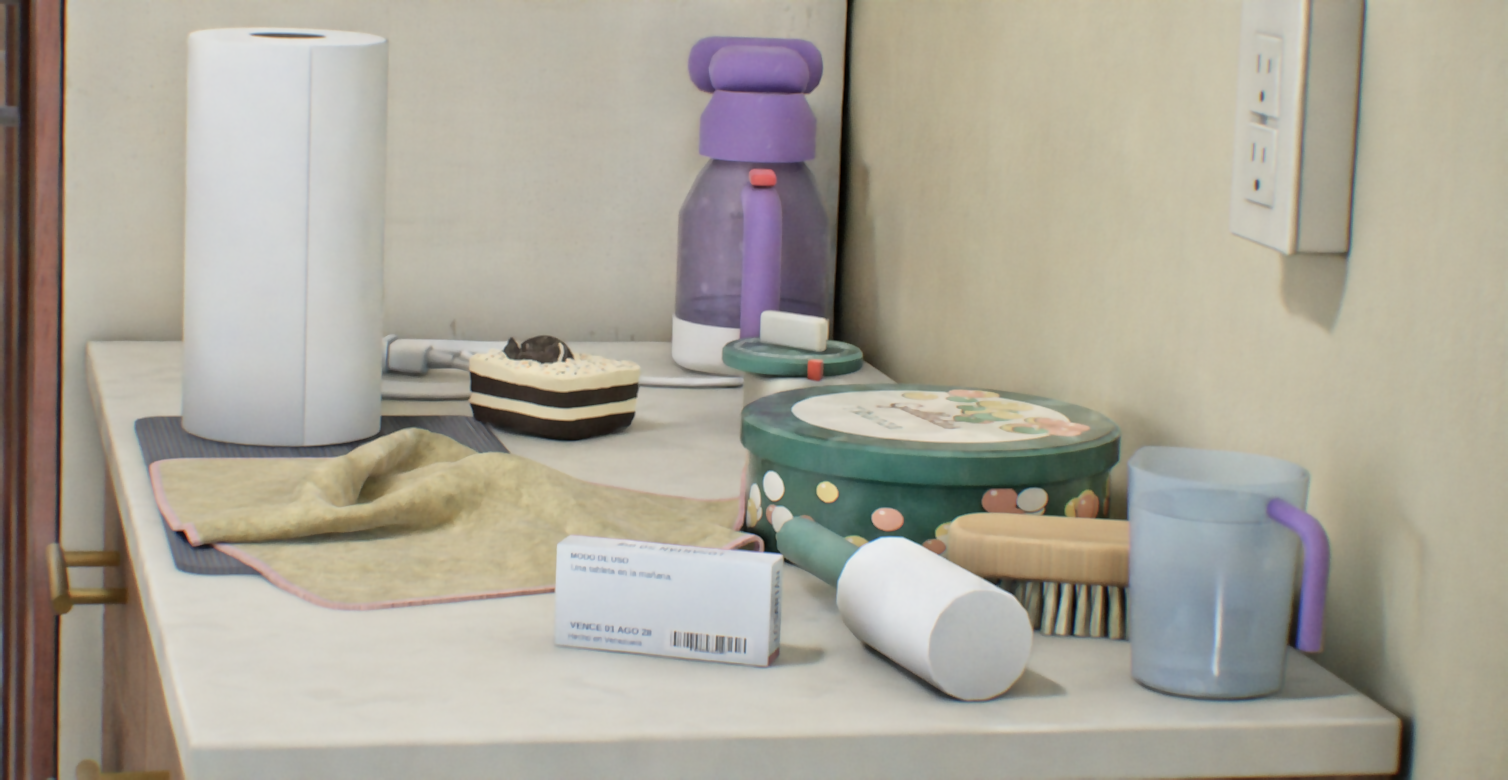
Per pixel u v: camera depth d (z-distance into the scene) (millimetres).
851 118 2422
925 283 2240
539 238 2394
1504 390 1416
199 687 1481
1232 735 1483
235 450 1963
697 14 2391
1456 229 1461
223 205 1960
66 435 2352
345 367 1981
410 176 2370
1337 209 1566
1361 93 1559
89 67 2318
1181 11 1784
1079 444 1730
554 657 1550
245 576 1682
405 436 1879
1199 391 1756
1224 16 1724
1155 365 1819
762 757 1444
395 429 2040
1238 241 1704
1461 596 1455
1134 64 1853
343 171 1961
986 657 1499
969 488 1705
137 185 2336
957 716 1475
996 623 1498
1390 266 1527
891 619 1524
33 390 2368
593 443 2039
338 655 1541
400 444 1868
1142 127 1840
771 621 1544
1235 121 1709
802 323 2093
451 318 2390
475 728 1432
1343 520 1577
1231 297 1713
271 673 1507
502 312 2397
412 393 2154
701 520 1830
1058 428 1768
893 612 1523
